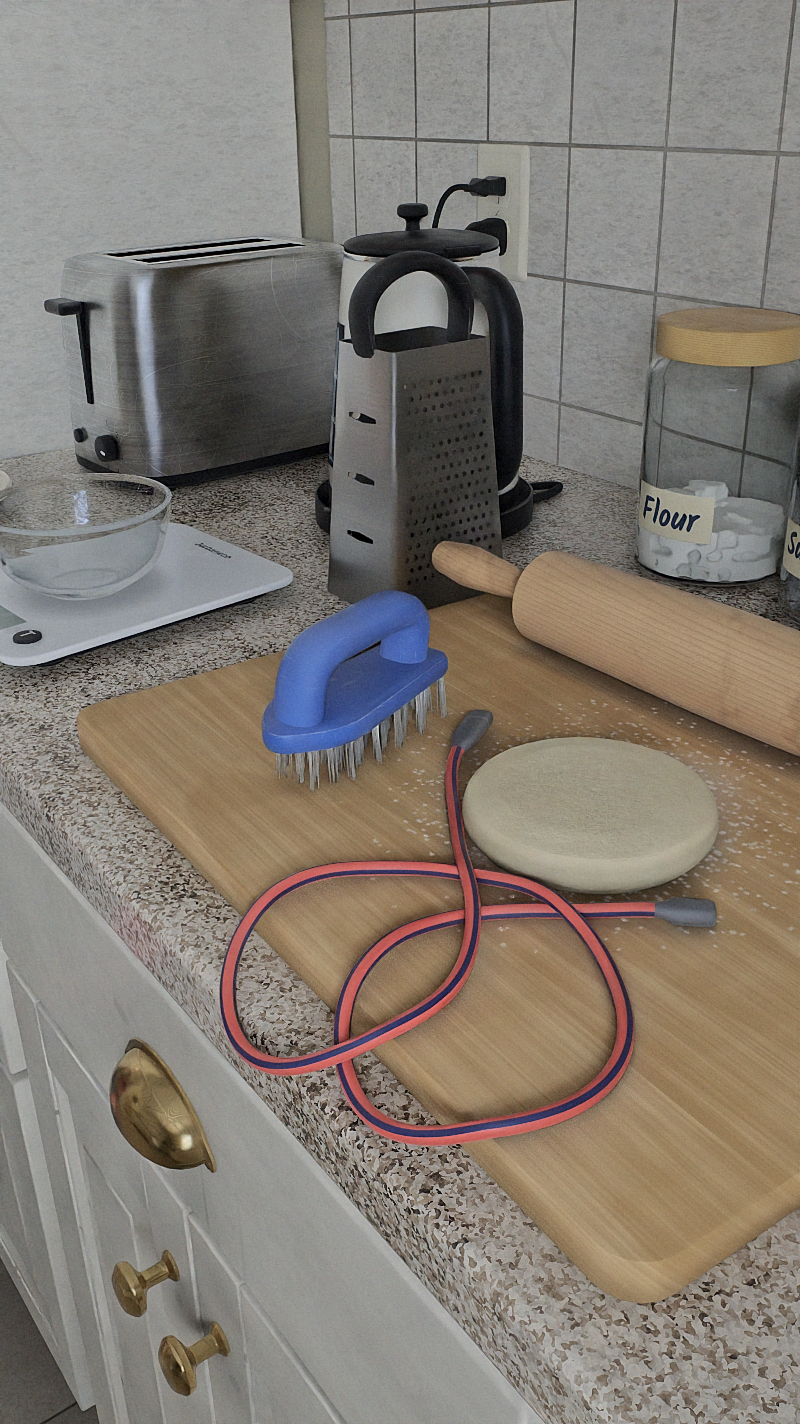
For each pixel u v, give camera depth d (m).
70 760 0.678
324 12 1.261
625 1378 0.351
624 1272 0.366
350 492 0.842
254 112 1.276
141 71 1.195
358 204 1.306
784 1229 0.395
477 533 0.861
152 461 1.096
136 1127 0.619
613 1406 0.344
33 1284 1.241
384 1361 0.499
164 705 0.693
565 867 0.516
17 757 0.682
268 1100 0.489
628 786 0.561
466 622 0.790
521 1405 0.413
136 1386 0.937
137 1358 0.904
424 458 0.813
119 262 1.073
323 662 0.578
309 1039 0.477
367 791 0.605
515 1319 0.372
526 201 1.103
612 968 0.469
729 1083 0.426
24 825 0.677
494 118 1.109
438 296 0.903
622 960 0.486
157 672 0.777
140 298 1.040
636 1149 0.401
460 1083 0.428
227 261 1.073
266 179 1.309
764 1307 0.370
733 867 0.541
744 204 0.924
